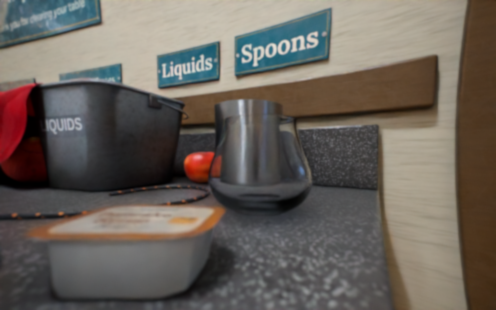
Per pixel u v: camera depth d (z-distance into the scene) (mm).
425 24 365
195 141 535
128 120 351
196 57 555
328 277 109
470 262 330
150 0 630
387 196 380
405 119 371
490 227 322
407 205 369
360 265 122
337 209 237
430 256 359
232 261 122
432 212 357
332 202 270
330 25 422
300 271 113
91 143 333
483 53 327
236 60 504
